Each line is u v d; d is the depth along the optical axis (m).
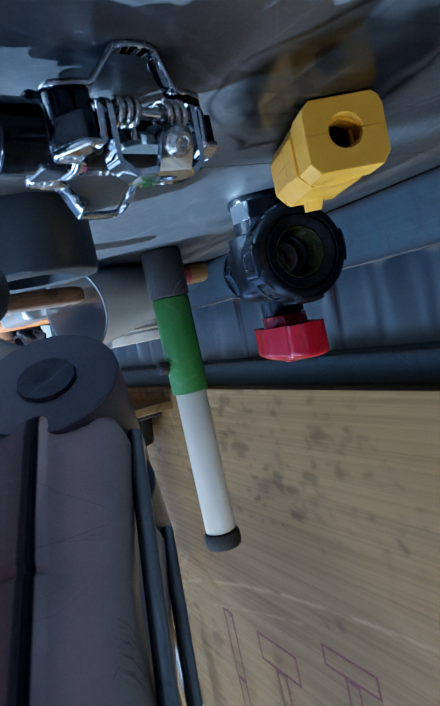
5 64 0.163
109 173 0.204
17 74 0.170
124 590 0.054
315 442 0.653
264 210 0.409
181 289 0.582
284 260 0.438
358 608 0.650
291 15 0.170
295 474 0.702
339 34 0.188
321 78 0.224
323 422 0.633
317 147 0.243
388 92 0.256
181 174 0.168
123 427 0.072
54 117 0.158
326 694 0.748
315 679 0.764
